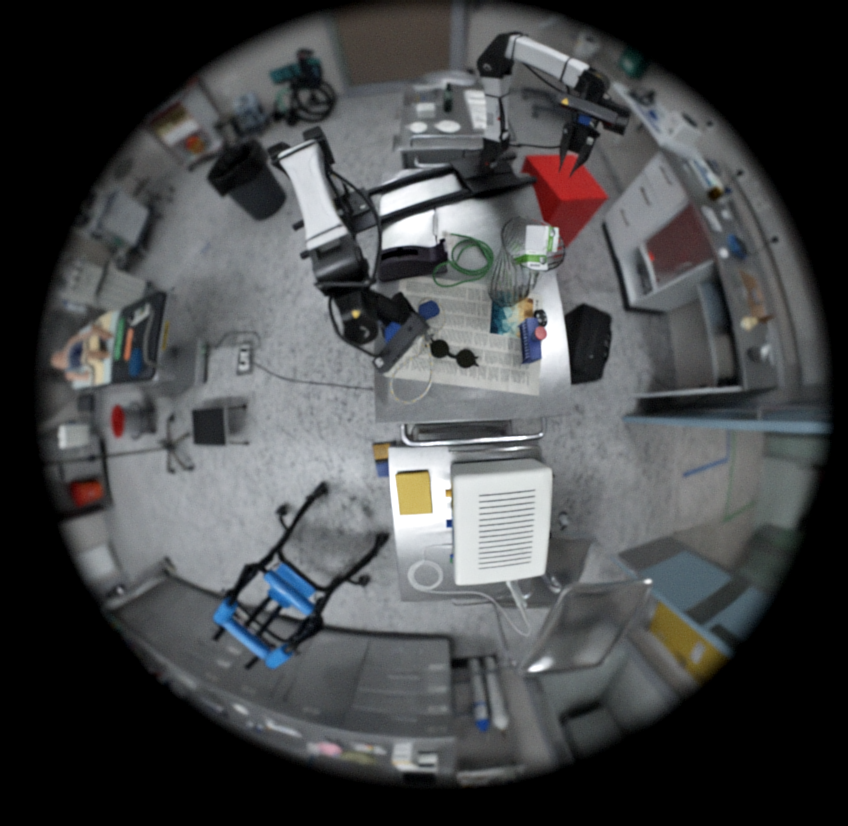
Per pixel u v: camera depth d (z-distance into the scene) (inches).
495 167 25.11
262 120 62.47
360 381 60.88
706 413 41.71
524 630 56.09
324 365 61.16
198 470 59.37
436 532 26.59
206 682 21.34
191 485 59.05
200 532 58.01
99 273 35.29
